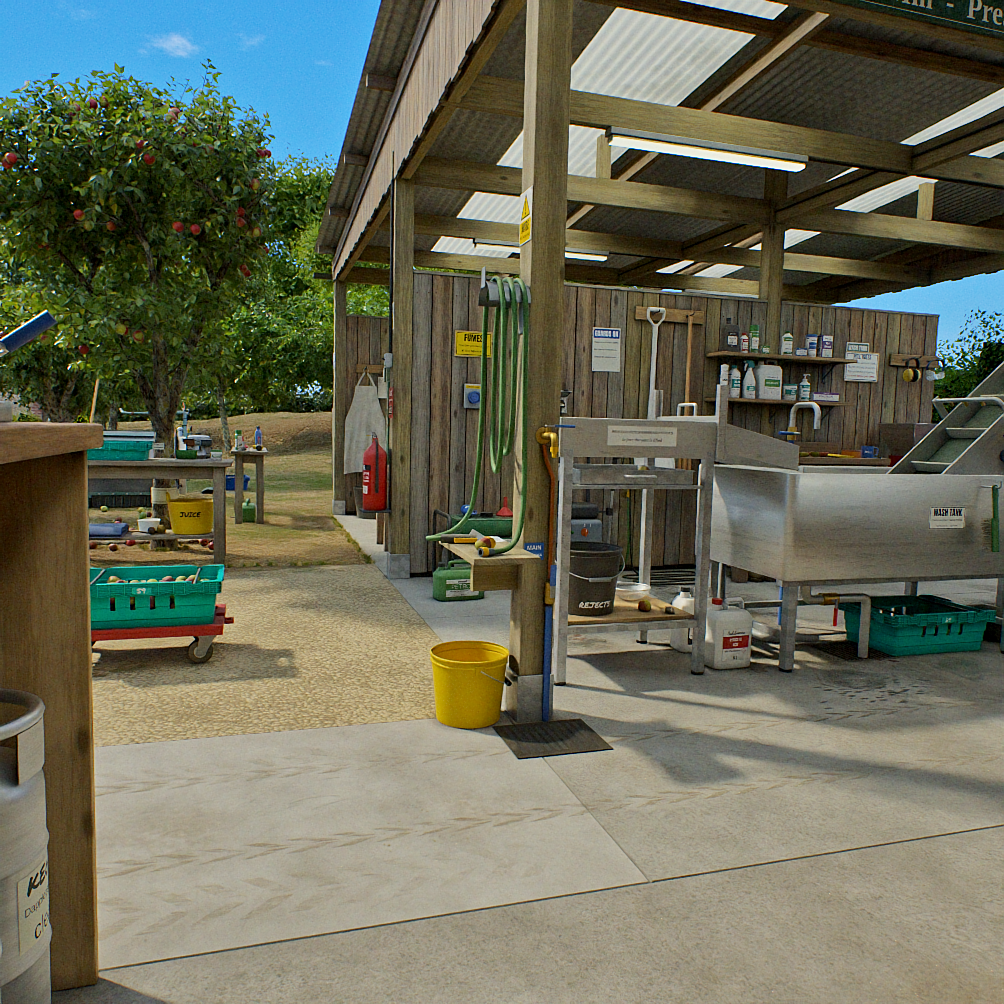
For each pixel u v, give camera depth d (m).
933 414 8.978
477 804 2.129
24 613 1.322
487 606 4.501
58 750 1.358
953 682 3.313
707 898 1.726
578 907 1.681
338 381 8.734
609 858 1.877
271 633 3.806
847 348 6.136
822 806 2.170
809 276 9.608
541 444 2.668
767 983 1.463
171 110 5.003
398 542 5.240
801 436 6.096
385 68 4.825
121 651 3.447
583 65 4.782
